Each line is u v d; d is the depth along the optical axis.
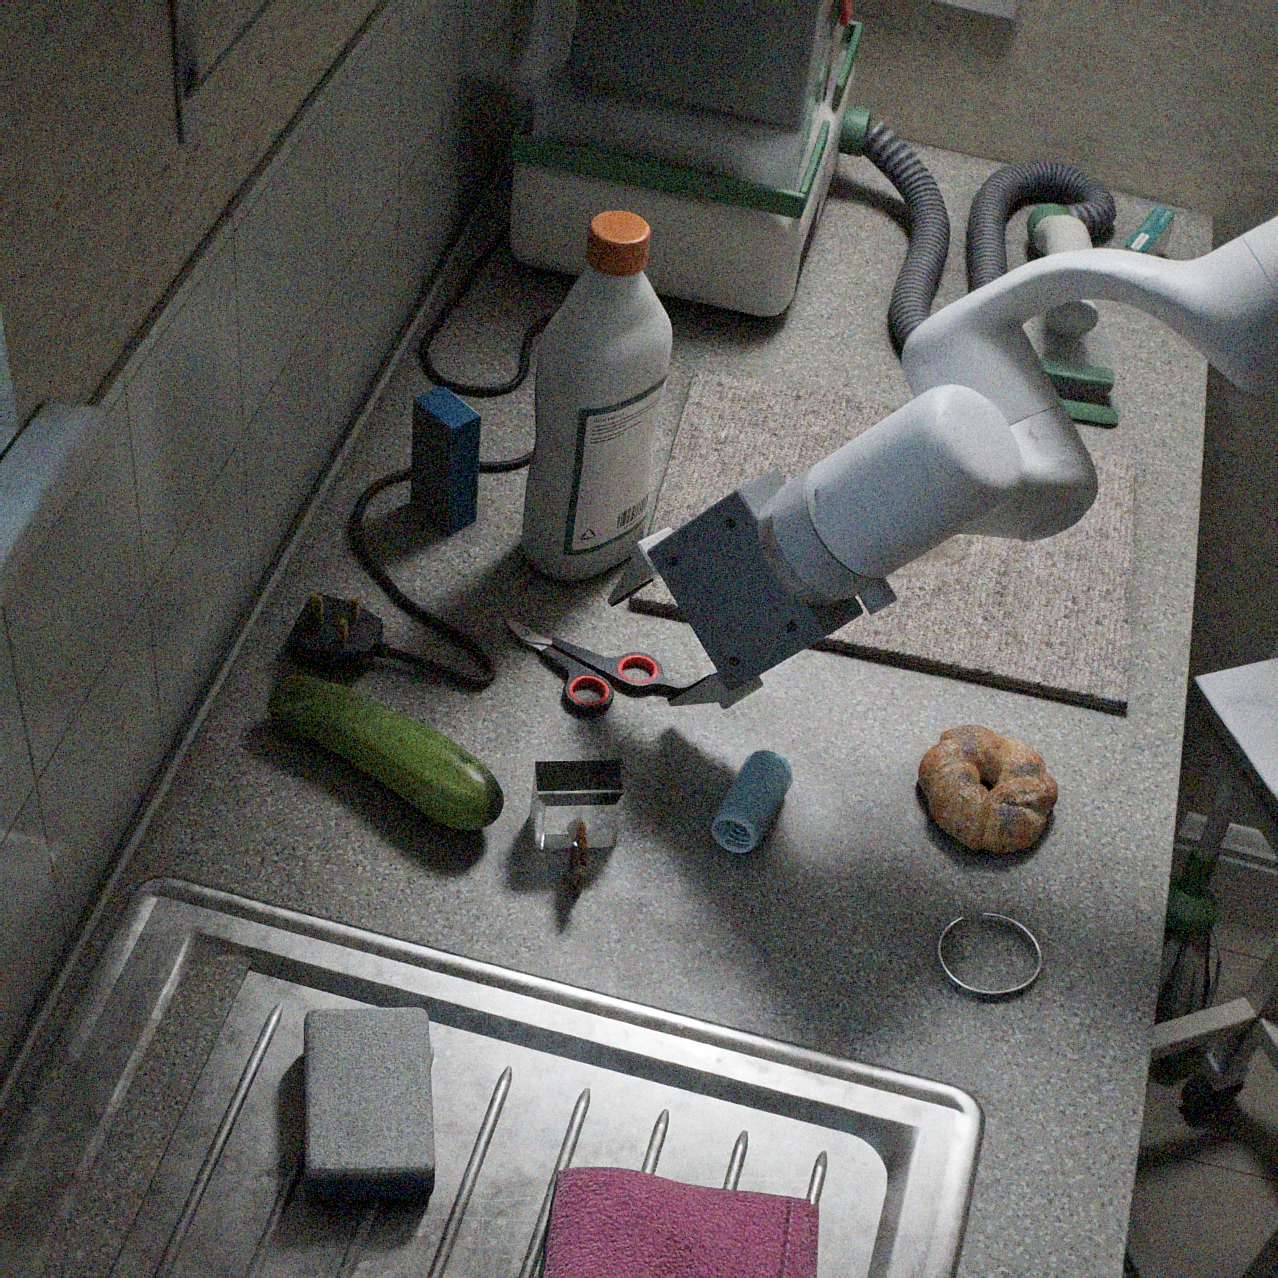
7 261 0.883
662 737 1.292
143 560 1.138
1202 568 2.027
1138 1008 1.171
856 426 1.486
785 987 1.173
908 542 1.096
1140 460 1.496
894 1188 1.091
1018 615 1.365
